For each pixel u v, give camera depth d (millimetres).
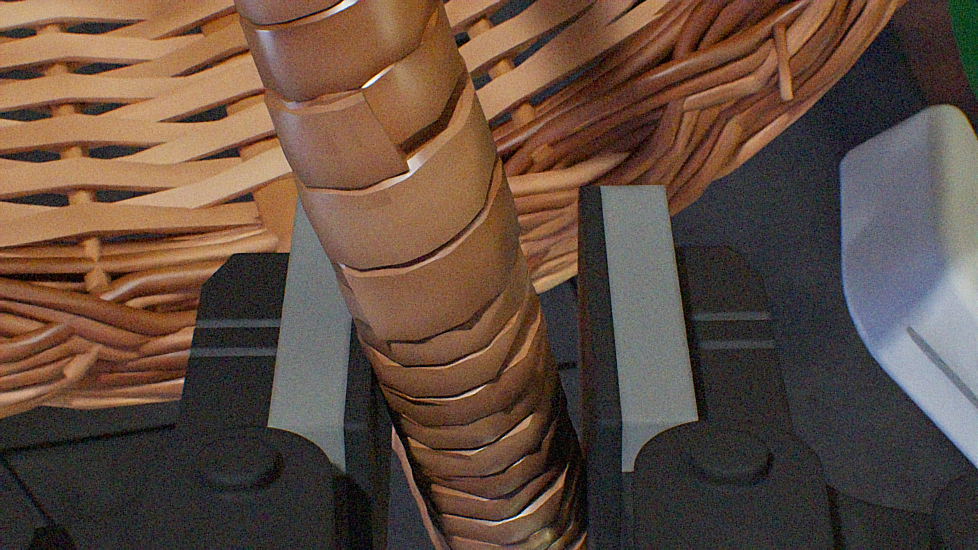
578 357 206
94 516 166
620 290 183
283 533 155
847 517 164
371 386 174
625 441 168
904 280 422
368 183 158
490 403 173
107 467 2177
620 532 172
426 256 162
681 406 169
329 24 151
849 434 1911
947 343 422
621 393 171
